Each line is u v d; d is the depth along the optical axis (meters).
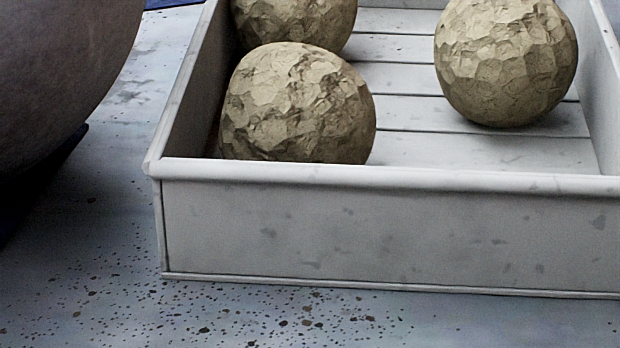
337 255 0.336
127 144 0.420
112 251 0.360
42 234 0.368
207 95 0.410
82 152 0.414
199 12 0.528
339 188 0.323
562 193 0.315
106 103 0.448
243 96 0.357
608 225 0.323
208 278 0.345
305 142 0.351
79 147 0.418
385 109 0.438
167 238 0.338
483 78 0.395
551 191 0.315
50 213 0.379
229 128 0.362
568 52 0.399
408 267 0.337
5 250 0.360
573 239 0.327
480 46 0.393
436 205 0.324
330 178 0.319
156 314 0.332
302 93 0.351
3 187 0.392
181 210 0.332
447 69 0.408
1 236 0.365
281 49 0.362
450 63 0.405
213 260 0.341
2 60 0.300
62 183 0.396
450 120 0.431
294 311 0.334
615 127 0.374
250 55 0.366
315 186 0.324
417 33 0.498
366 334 0.325
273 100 0.351
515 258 0.332
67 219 0.376
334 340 0.322
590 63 0.423
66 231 0.370
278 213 0.330
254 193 0.327
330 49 0.450
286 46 0.364
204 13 0.416
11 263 0.354
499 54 0.390
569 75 0.403
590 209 0.321
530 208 0.322
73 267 0.352
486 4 0.398
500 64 0.391
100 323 0.328
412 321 0.330
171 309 0.334
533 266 0.333
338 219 0.329
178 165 0.322
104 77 0.347
